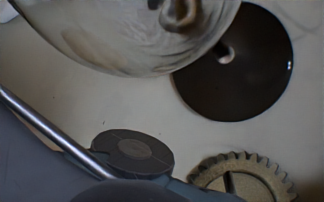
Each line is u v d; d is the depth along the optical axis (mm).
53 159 94
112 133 147
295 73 384
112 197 86
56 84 440
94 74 431
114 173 94
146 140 147
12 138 95
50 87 441
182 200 88
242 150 387
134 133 149
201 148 396
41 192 89
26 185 90
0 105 101
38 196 89
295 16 390
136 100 417
